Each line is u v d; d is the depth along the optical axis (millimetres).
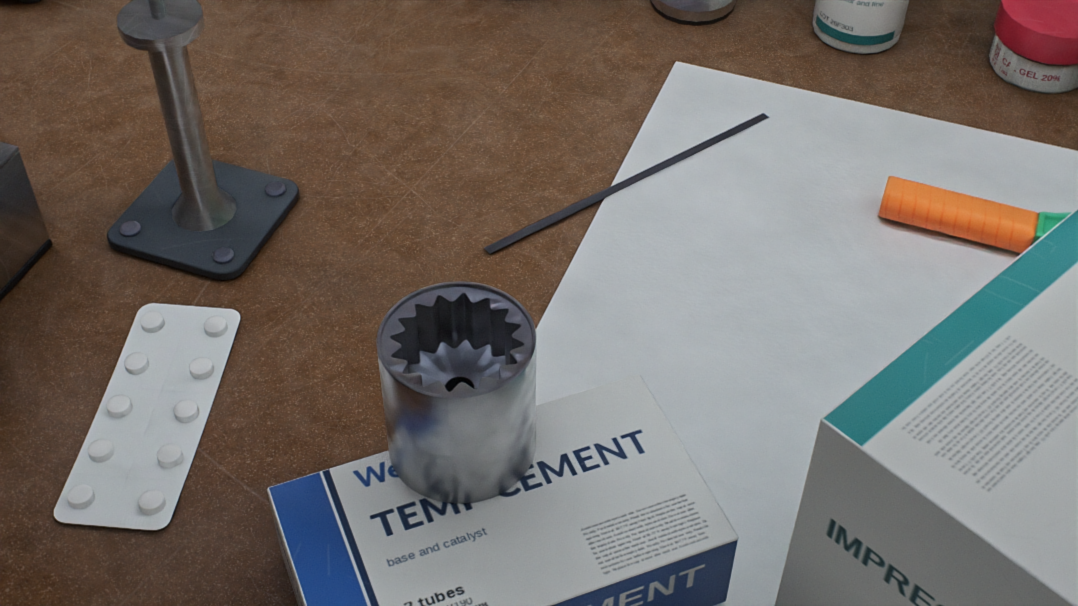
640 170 567
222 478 453
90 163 568
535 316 508
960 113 598
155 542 435
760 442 465
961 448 337
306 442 464
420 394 369
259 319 505
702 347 496
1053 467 333
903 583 351
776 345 498
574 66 620
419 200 553
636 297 514
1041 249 388
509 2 657
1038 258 386
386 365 376
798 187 561
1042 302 373
